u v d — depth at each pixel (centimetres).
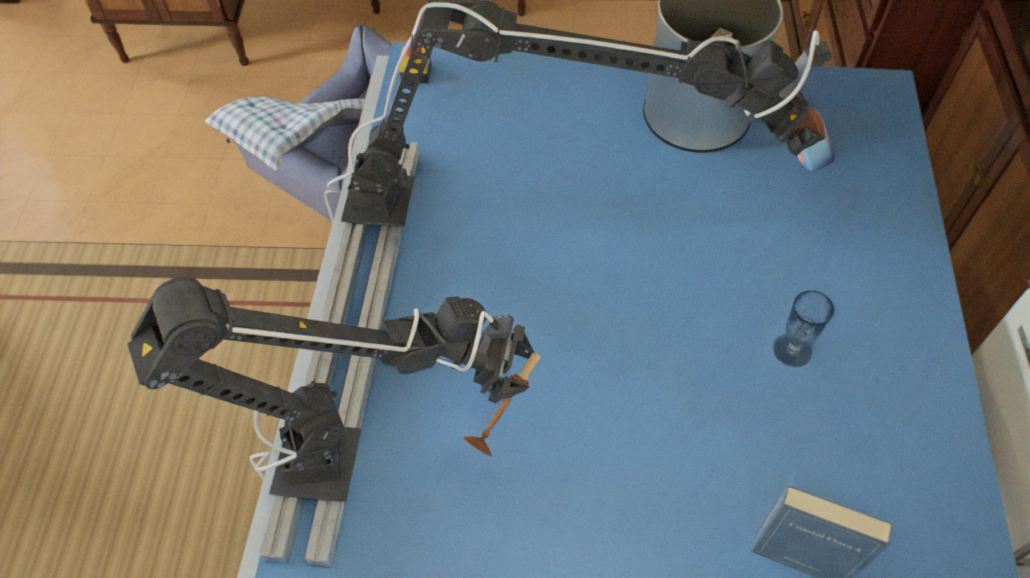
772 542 147.9
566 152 206.2
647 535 156.5
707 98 192.0
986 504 158.9
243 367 262.6
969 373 173.3
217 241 289.1
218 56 337.2
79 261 284.6
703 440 166.2
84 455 248.0
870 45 258.9
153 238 290.1
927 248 189.8
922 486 160.8
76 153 310.9
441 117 212.9
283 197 298.9
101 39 343.1
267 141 270.5
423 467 164.0
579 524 157.7
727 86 150.0
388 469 163.8
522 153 206.2
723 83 149.6
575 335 179.1
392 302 184.0
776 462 163.6
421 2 353.0
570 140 208.3
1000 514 157.9
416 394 172.2
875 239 191.3
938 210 195.4
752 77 148.4
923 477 161.8
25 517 238.5
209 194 300.0
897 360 175.0
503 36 149.6
